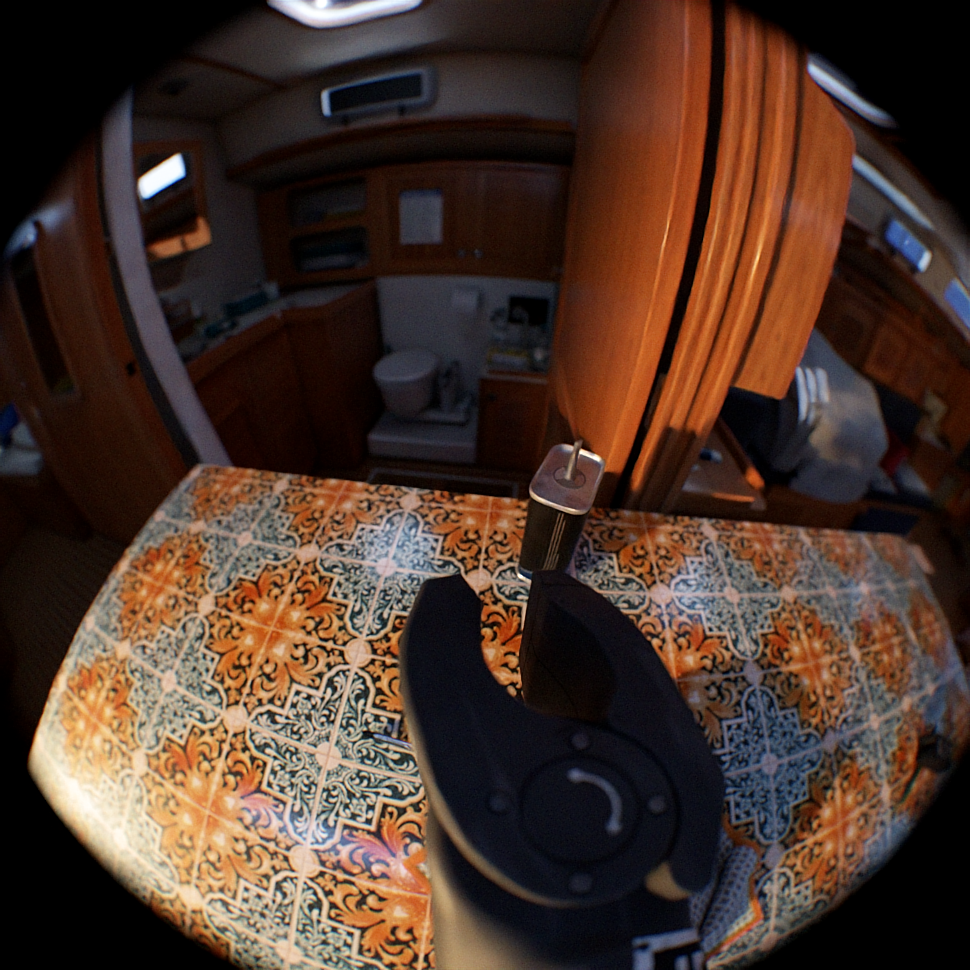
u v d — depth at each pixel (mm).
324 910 94
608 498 548
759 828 130
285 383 1288
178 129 499
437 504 379
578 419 765
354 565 314
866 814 93
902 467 1289
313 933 76
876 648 223
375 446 1761
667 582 313
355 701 221
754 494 483
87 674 161
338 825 148
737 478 512
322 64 524
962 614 856
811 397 910
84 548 1110
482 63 629
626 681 80
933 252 514
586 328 710
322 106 721
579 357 780
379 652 253
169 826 100
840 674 214
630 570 324
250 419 1103
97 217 200
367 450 1826
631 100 298
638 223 371
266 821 137
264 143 824
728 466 535
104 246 248
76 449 558
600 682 91
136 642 208
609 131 429
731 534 362
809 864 85
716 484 496
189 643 226
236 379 987
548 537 262
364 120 823
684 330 332
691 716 67
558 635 116
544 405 1387
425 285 1546
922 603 249
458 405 1752
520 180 1163
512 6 321
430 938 91
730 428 965
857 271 1062
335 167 1159
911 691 165
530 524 264
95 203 179
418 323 1691
